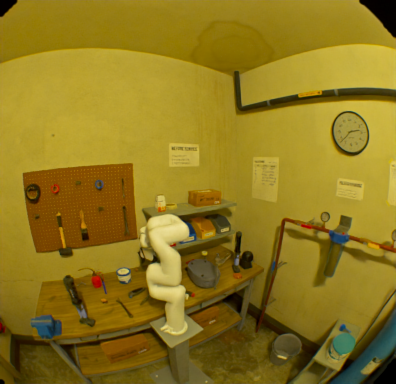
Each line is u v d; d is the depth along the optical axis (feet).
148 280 2.450
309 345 3.507
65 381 2.239
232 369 3.608
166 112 4.595
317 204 3.777
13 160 2.774
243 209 6.112
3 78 1.960
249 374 3.303
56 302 2.876
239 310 6.336
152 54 4.010
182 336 2.529
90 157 3.826
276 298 4.942
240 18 2.375
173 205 4.636
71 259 3.876
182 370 2.937
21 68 2.220
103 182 4.020
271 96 4.451
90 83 3.419
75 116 3.436
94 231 4.063
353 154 2.779
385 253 2.078
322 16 1.382
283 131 4.377
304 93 3.286
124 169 4.235
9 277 2.850
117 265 4.564
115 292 3.654
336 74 2.557
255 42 3.230
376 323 1.737
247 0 1.736
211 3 1.986
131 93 4.012
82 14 1.725
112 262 4.480
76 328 2.344
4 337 1.976
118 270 4.116
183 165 5.122
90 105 3.565
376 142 2.188
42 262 3.443
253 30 2.737
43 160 3.224
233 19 2.449
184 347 2.779
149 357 3.545
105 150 3.985
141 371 3.524
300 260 4.248
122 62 3.674
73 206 3.716
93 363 2.931
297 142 4.064
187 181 5.282
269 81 4.362
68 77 3.077
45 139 3.157
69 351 3.555
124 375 3.253
